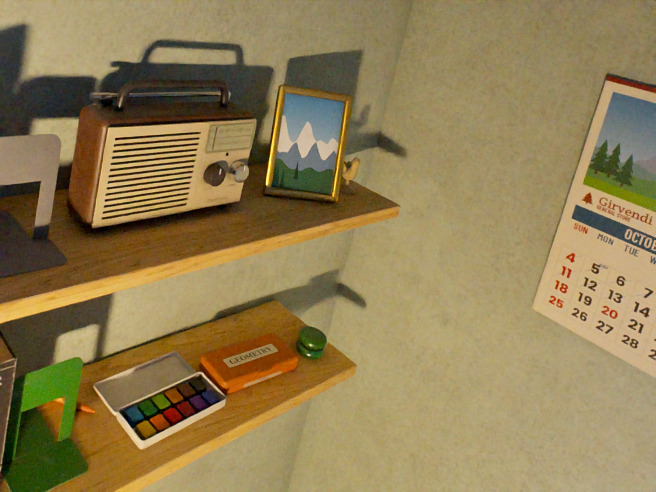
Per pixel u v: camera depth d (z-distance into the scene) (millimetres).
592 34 1031
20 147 659
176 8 894
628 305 974
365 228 1375
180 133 784
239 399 959
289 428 1457
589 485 1021
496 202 1150
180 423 870
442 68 1239
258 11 1004
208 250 758
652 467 954
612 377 998
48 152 683
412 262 1283
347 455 1401
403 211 1302
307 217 914
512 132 1129
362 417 1371
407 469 1282
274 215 898
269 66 1058
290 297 1302
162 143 765
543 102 1089
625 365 985
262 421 942
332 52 1162
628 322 974
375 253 1353
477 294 1174
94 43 822
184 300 1084
